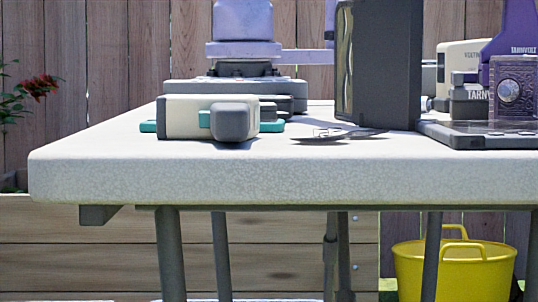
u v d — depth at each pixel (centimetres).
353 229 344.2
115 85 415.7
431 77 181.0
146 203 106.6
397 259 346.0
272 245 344.7
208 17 413.8
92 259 345.6
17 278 346.2
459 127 120.5
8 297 346.7
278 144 116.1
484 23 413.0
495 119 138.0
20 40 415.0
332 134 129.6
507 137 108.8
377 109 138.1
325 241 182.6
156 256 345.3
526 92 135.9
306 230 344.3
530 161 105.7
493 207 120.5
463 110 145.9
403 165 105.8
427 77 181.0
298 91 166.4
